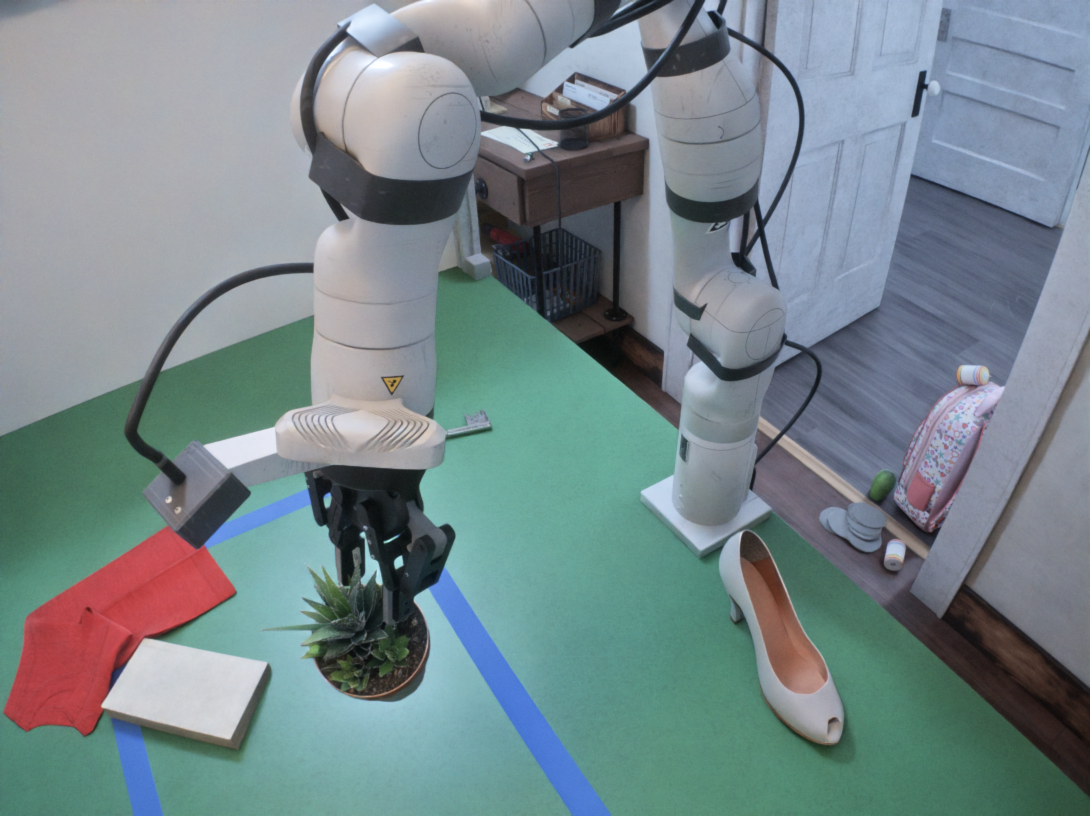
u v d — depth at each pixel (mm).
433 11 357
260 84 1091
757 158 599
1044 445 1278
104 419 1176
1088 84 2811
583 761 704
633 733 724
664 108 572
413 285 381
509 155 1917
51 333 1121
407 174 332
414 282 380
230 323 1302
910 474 1847
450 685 779
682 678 770
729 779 677
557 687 771
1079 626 1320
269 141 1154
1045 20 2829
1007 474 1366
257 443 390
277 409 1168
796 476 2085
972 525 1494
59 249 1056
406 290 379
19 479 1068
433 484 1019
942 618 1672
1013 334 2593
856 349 2551
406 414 396
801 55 1740
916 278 2933
